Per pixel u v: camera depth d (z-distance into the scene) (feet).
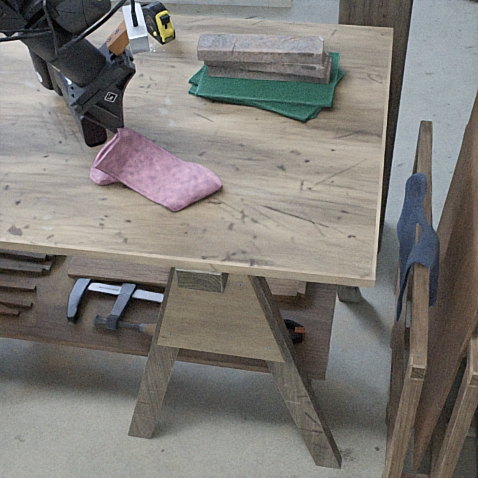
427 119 7.824
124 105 4.450
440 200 7.052
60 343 5.135
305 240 3.695
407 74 8.340
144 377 4.958
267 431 5.573
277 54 4.258
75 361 6.045
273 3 9.321
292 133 4.223
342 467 5.364
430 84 8.207
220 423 5.632
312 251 3.647
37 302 5.327
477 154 4.481
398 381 5.520
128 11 3.477
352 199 3.866
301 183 3.958
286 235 3.722
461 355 4.173
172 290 4.182
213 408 5.717
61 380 5.934
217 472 5.379
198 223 3.799
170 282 4.189
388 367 5.890
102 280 5.434
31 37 3.203
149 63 4.717
